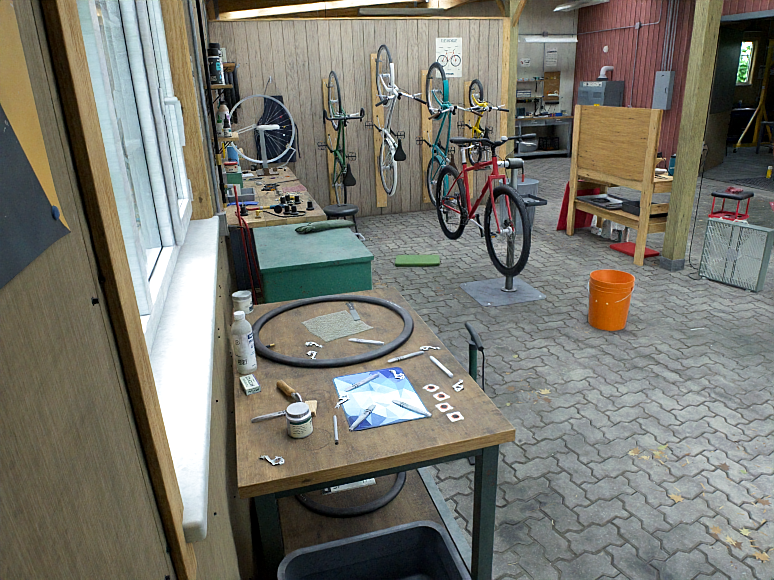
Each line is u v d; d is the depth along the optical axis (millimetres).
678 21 9193
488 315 4147
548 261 5298
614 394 3048
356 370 1756
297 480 1295
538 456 2576
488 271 5084
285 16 9676
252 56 6291
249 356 1738
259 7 8092
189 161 1968
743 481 2343
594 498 2297
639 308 4160
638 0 10017
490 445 1426
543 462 2531
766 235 4280
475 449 1461
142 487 504
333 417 1502
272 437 1433
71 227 400
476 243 5963
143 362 529
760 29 12147
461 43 6898
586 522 2174
